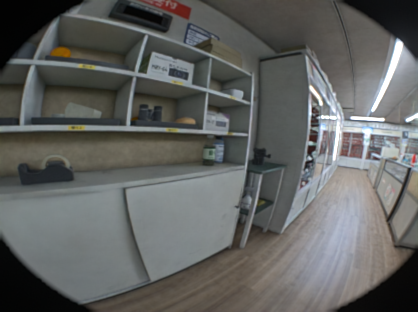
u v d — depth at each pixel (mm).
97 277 429
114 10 408
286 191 1284
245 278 749
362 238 1027
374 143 4769
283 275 748
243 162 981
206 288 654
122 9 427
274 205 1307
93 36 370
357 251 858
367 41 832
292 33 1076
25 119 273
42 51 239
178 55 627
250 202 1141
